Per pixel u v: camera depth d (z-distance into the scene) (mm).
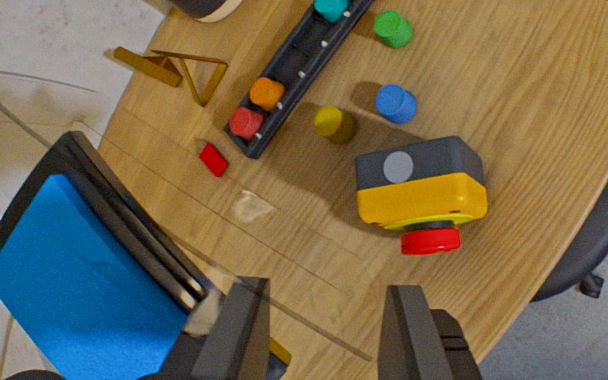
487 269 302
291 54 425
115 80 591
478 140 320
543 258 280
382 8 383
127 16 546
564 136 282
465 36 335
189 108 505
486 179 313
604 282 815
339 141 383
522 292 284
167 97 533
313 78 408
